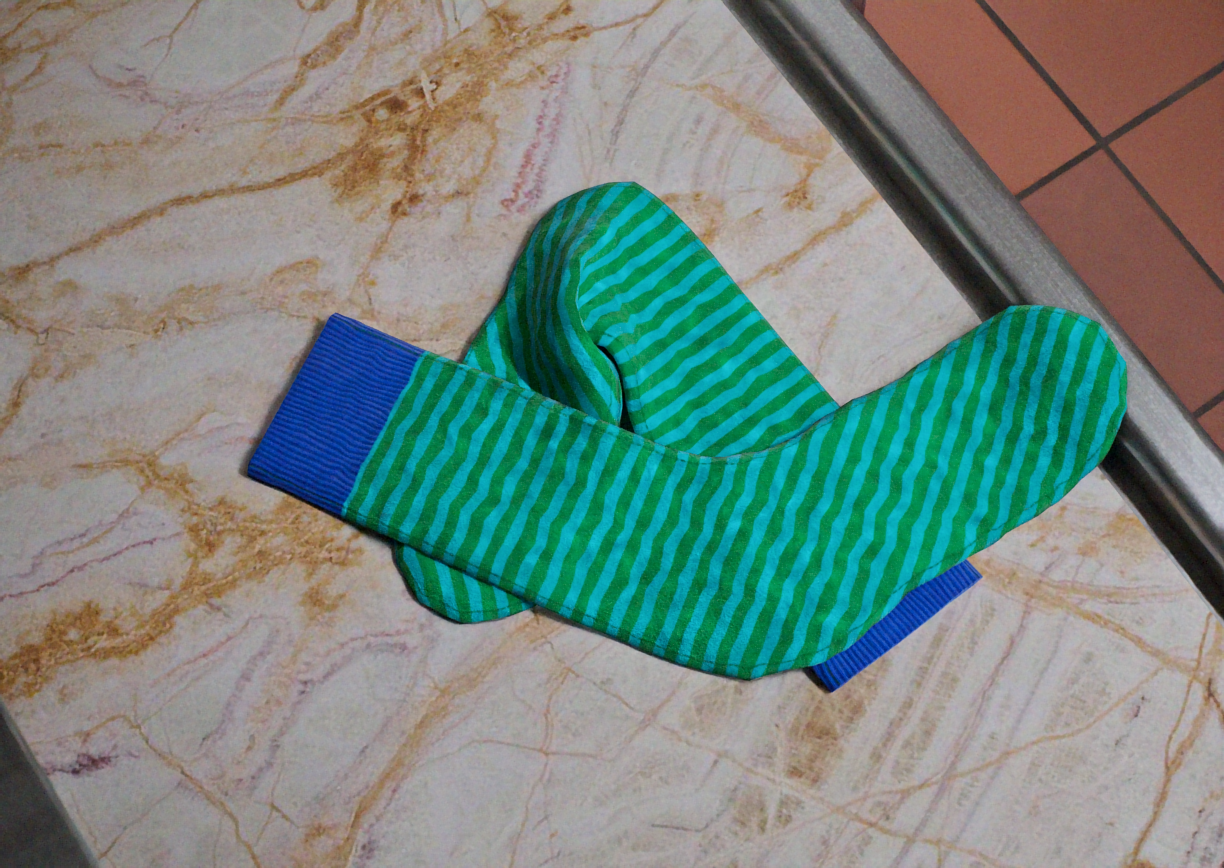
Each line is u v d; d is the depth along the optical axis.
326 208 0.988
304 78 1.012
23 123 1.003
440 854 0.885
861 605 0.910
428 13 1.026
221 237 0.983
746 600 0.913
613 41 1.021
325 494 0.932
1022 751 0.903
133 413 0.952
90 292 0.972
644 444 0.926
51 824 0.403
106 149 0.998
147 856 0.882
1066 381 0.937
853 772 0.899
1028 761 0.901
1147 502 0.944
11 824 0.403
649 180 0.995
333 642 0.916
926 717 0.908
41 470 0.942
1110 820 0.893
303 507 0.937
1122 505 0.942
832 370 0.963
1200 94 2.036
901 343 0.968
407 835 0.887
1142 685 0.913
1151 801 0.896
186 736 0.901
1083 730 0.906
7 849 0.401
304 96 1.009
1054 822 0.892
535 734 0.903
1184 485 0.924
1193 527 0.923
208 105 1.007
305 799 0.892
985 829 0.891
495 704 0.908
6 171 0.994
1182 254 1.975
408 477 0.929
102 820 0.887
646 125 1.005
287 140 1.001
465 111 1.007
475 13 1.026
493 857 0.885
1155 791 0.897
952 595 0.919
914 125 0.983
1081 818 0.893
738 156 1.000
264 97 1.009
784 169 0.998
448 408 0.939
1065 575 0.930
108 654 0.913
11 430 0.948
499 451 0.932
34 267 0.976
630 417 0.939
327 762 0.898
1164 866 0.886
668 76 1.015
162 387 0.956
